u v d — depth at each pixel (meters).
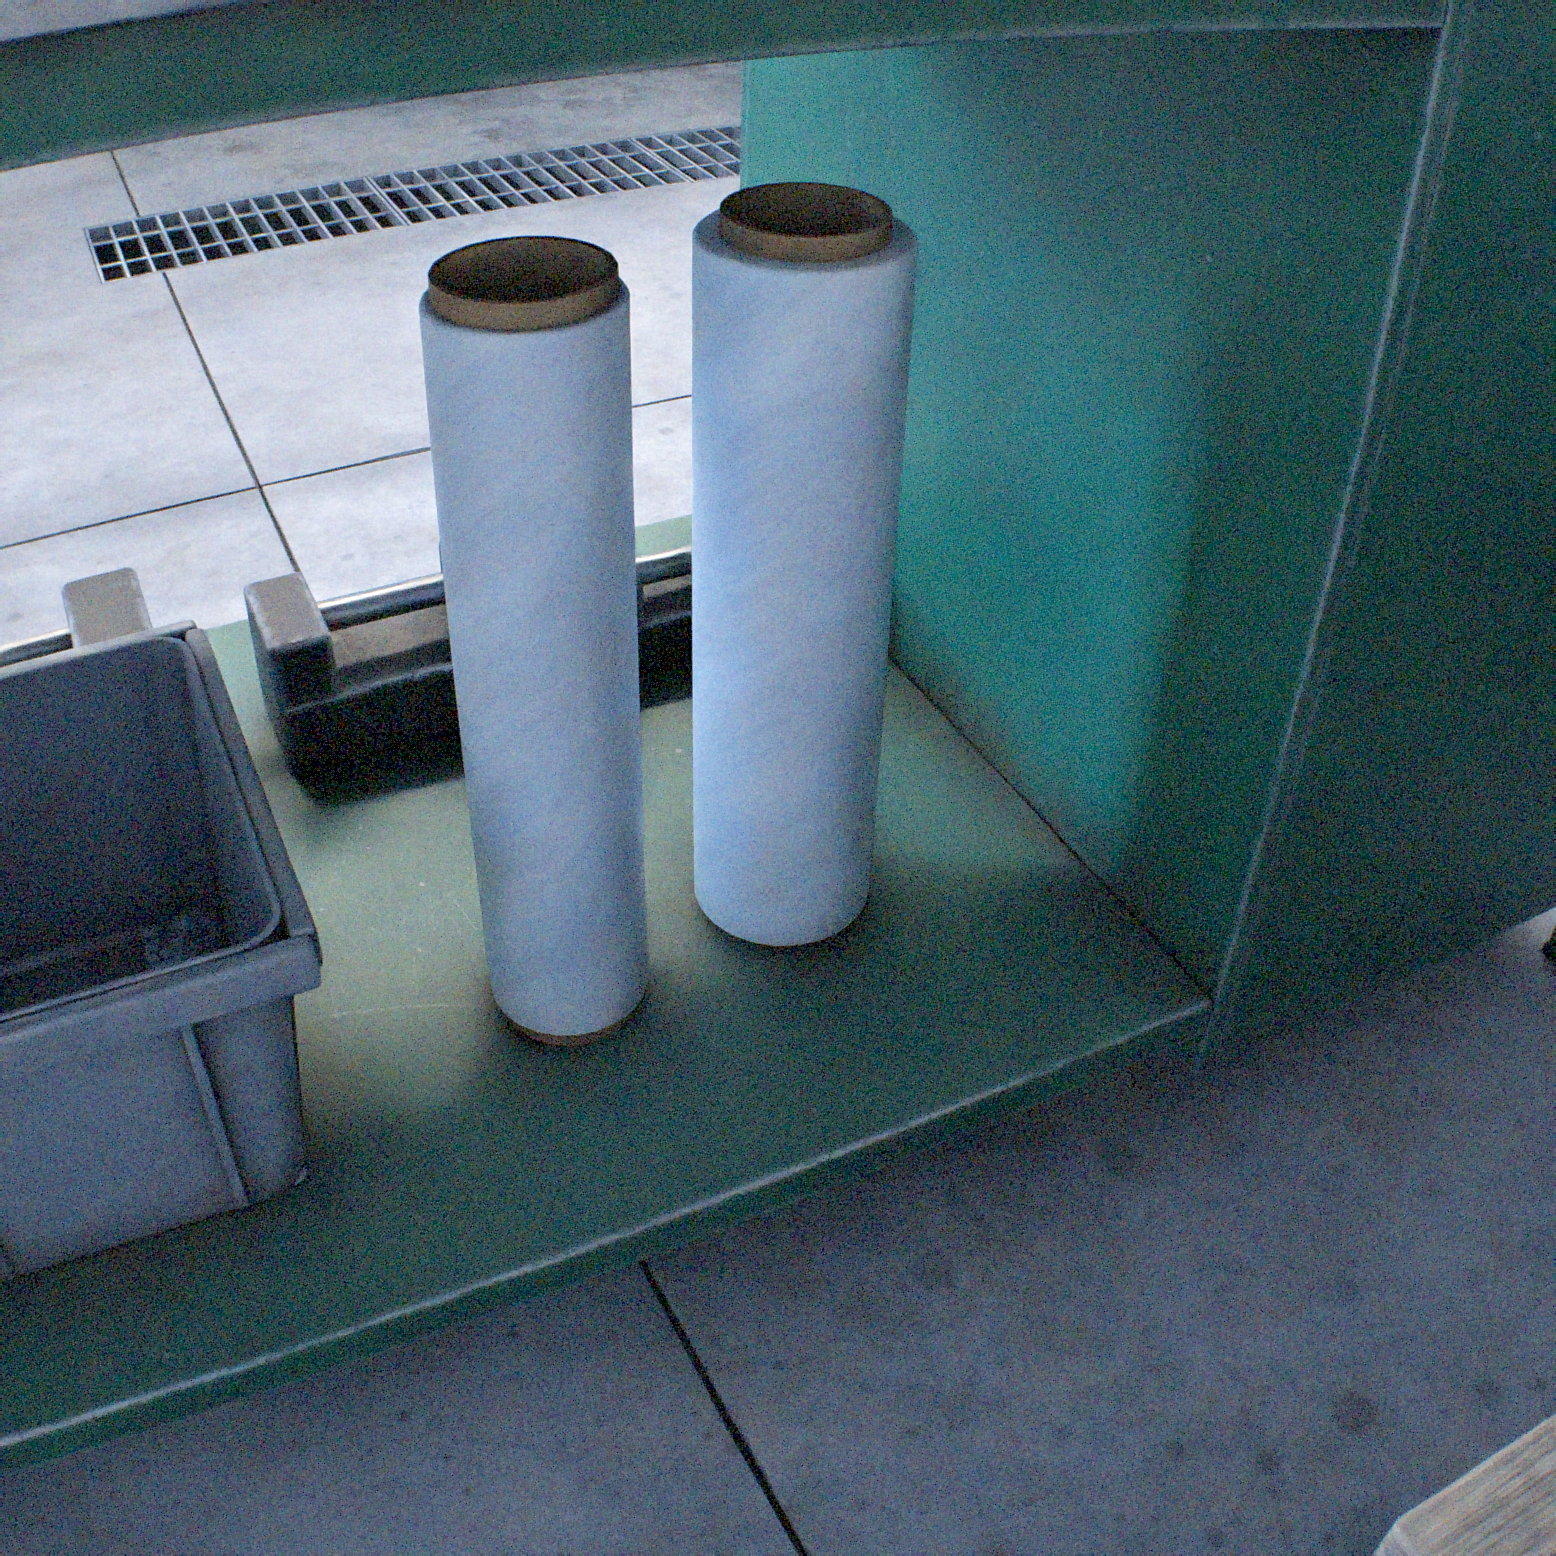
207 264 2.416
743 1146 0.888
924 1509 0.908
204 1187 0.810
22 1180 0.744
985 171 0.974
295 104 0.450
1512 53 0.655
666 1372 0.979
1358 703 0.875
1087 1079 0.964
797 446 0.790
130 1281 0.796
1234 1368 0.985
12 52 0.403
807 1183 0.888
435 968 0.988
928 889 1.058
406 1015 0.956
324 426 1.970
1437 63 0.641
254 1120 0.794
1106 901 1.053
